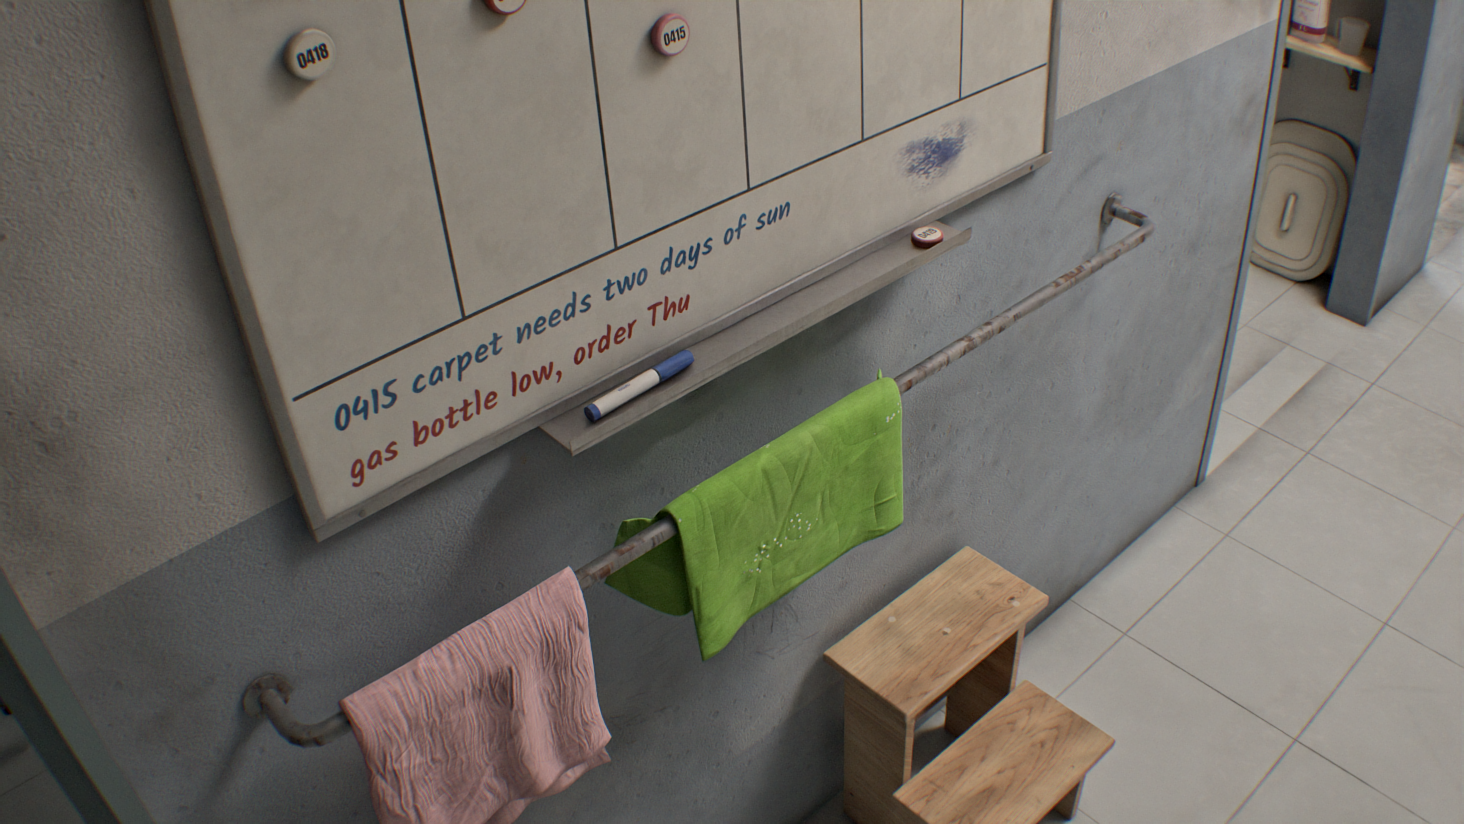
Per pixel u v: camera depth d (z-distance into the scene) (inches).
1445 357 116.90
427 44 36.79
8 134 29.37
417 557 46.20
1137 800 77.44
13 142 29.56
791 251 52.80
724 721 66.34
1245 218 87.08
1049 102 61.35
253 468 39.47
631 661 58.26
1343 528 97.32
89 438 34.78
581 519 51.64
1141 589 93.67
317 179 36.22
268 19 32.85
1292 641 87.62
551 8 39.31
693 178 47.05
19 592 34.95
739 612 55.40
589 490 51.23
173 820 42.88
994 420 72.59
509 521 48.79
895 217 56.79
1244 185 84.56
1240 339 121.72
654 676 60.06
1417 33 103.25
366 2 34.73
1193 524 99.35
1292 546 96.12
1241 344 120.95
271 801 46.02
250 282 36.10
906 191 56.53
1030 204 65.31
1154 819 76.04
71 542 35.66
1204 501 101.62
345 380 40.07
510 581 50.27
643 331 48.76
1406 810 73.83
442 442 44.10
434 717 44.30
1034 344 72.09
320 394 39.60
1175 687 85.17
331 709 46.31
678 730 63.62
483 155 40.07
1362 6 113.69
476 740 46.49
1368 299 120.50
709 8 43.87
